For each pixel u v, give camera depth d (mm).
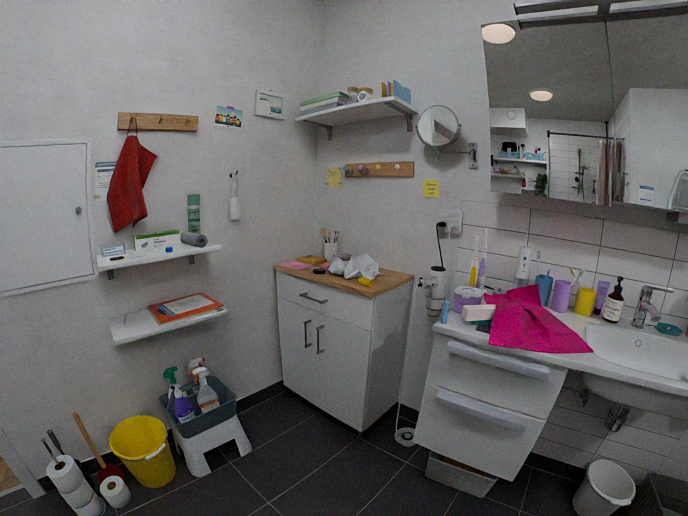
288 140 1447
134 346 994
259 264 1460
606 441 735
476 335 700
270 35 1184
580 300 769
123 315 940
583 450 805
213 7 911
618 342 636
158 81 864
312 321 1352
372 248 1469
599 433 760
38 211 628
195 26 889
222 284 1312
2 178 510
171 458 949
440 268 1181
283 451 1219
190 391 1176
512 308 733
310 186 1629
